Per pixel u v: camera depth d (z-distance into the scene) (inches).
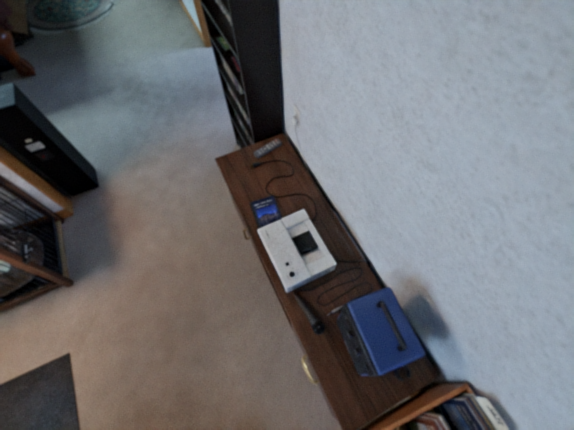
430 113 29.64
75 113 111.48
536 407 32.73
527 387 32.76
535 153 21.98
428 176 33.63
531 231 24.80
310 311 52.75
